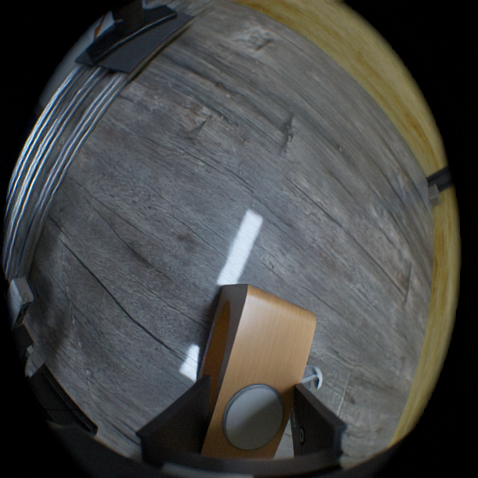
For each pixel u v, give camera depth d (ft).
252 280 0.711
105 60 0.631
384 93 0.969
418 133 0.948
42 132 0.598
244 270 0.711
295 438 0.236
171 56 0.787
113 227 0.642
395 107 0.979
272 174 0.784
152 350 0.616
